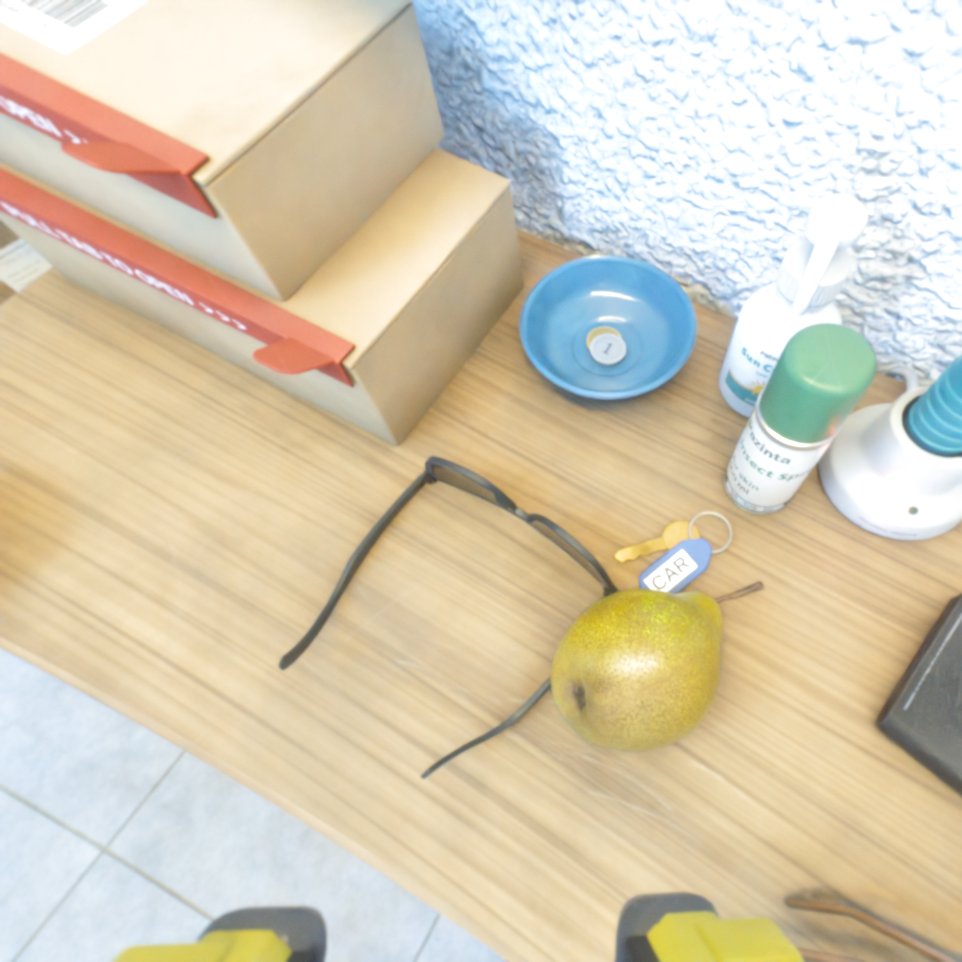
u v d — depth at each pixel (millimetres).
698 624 309
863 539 399
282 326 348
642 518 403
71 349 451
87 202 380
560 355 442
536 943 311
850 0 307
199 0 341
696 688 295
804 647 370
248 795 1107
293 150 324
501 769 341
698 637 303
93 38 325
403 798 335
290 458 418
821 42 324
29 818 1099
